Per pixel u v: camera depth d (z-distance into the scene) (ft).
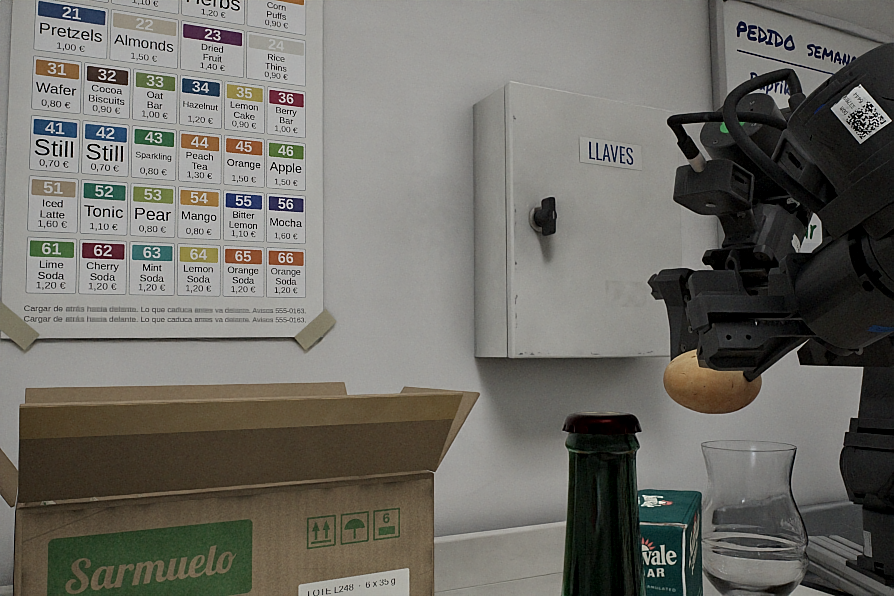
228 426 1.491
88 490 1.435
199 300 2.403
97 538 1.453
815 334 1.376
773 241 1.876
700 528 1.330
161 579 1.504
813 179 1.351
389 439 1.698
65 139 2.262
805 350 1.666
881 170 1.082
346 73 2.696
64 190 2.251
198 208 2.422
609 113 2.849
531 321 2.625
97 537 1.453
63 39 2.278
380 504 1.748
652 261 2.888
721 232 3.421
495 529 2.828
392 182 2.745
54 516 1.419
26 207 2.202
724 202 1.815
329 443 1.629
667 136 2.971
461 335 2.824
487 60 2.964
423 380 2.742
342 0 2.710
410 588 1.770
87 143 2.288
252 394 2.205
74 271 2.247
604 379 3.102
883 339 1.467
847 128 1.118
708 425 3.338
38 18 2.251
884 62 1.104
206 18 2.476
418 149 2.801
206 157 2.445
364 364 2.646
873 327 1.250
